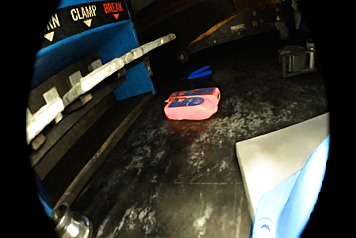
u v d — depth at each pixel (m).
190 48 0.786
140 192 0.189
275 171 0.117
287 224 0.060
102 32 0.309
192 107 0.268
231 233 0.109
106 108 0.519
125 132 0.361
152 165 0.226
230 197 0.137
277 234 0.071
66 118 0.286
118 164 0.263
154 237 0.132
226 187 0.149
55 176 0.260
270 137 0.151
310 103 0.179
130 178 0.220
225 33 0.686
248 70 0.365
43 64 0.203
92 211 0.185
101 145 0.287
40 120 0.085
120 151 0.299
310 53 0.231
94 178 0.254
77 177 0.225
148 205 0.168
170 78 0.625
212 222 0.125
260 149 0.146
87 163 0.250
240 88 0.314
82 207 0.197
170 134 0.277
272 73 0.313
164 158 0.229
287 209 0.065
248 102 0.258
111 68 0.161
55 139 0.256
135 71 0.453
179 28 0.979
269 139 0.150
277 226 0.075
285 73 0.263
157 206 0.163
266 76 0.312
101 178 0.246
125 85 0.504
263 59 0.413
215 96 0.279
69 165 0.275
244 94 0.287
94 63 0.431
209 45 0.745
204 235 0.117
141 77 0.455
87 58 0.437
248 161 0.142
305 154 0.111
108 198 0.198
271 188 0.100
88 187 0.237
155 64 1.223
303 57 0.237
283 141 0.138
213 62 0.582
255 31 0.626
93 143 0.316
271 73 0.315
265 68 0.351
